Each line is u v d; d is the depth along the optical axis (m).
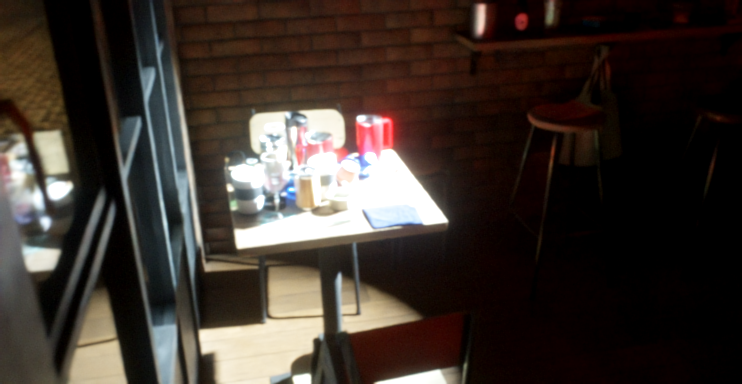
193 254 2.998
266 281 3.239
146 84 2.025
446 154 3.502
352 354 1.296
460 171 3.556
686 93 3.633
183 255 2.504
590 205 3.805
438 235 3.613
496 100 3.442
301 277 3.266
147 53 2.198
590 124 2.815
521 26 3.117
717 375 2.571
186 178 2.840
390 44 3.222
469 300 3.057
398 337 1.584
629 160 3.731
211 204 3.361
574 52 3.415
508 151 3.564
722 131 2.971
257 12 3.043
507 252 3.435
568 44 3.393
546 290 3.116
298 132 2.388
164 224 1.894
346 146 3.378
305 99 3.247
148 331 1.431
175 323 1.907
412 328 1.581
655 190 3.844
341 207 2.155
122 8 1.651
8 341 0.612
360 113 3.324
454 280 3.211
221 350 2.772
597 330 2.838
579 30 3.206
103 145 1.258
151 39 2.183
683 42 3.510
